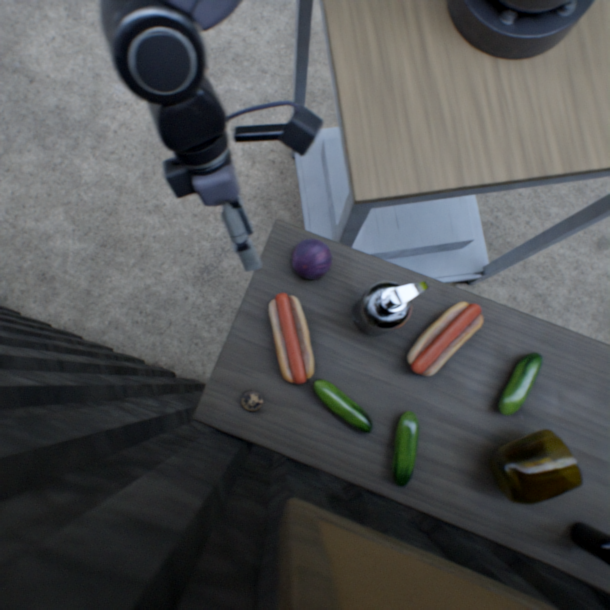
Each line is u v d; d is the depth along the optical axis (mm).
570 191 1753
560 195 1749
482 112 728
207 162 368
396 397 674
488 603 292
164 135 337
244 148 1736
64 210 1676
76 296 1631
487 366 685
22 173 1692
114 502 267
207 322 1633
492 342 691
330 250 704
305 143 358
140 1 279
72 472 342
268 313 686
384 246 1435
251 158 1731
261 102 1766
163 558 221
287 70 1789
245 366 673
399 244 1438
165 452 507
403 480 632
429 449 664
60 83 1749
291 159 1736
